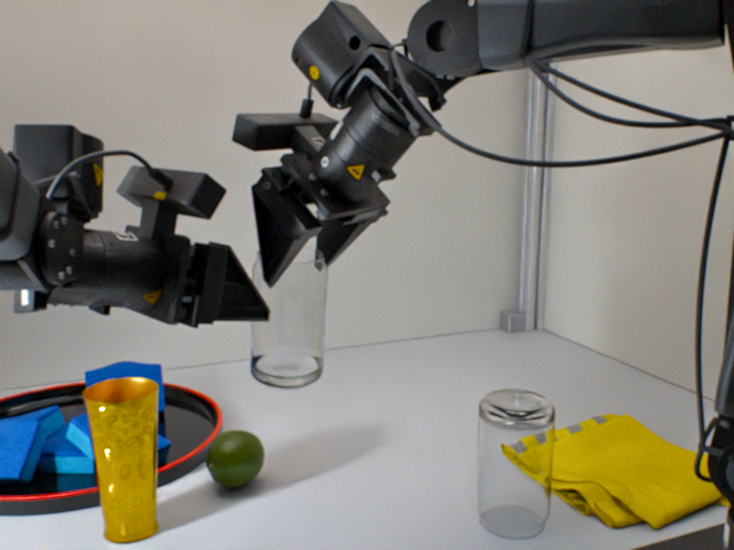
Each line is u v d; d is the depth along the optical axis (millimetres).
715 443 538
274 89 1208
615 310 1280
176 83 1145
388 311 1372
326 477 856
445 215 1382
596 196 1302
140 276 597
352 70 627
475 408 1066
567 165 485
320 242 760
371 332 1367
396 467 882
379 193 716
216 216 1210
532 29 543
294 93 1223
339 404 1078
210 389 1135
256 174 1223
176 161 1167
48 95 1077
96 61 1094
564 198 1384
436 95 639
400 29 1276
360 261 1330
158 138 1150
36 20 1053
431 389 1141
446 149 1357
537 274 1456
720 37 536
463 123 1361
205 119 1173
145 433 703
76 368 1166
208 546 716
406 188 1339
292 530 745
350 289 1332
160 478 828
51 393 1080
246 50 1178
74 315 1150
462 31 571
